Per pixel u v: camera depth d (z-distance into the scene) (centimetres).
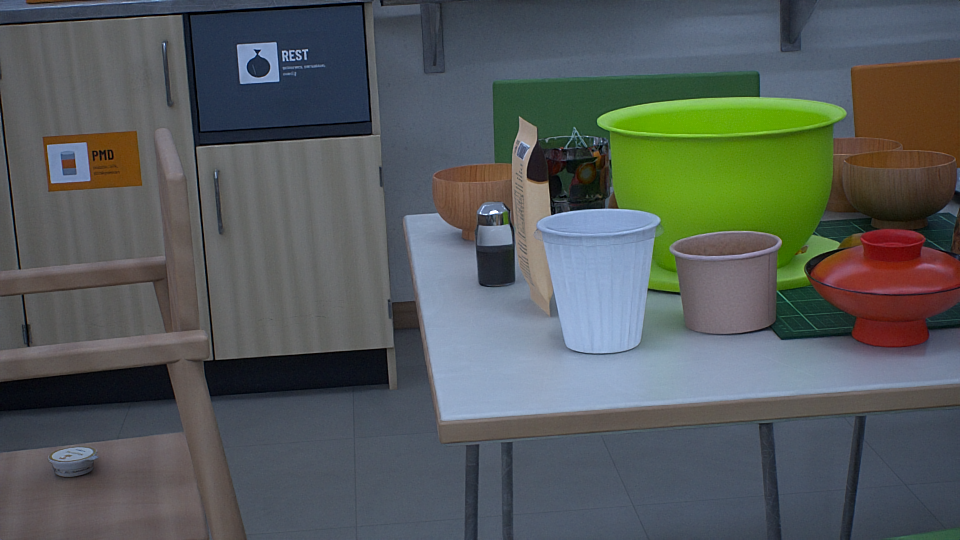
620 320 147.4
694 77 258.3
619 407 135.0
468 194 190.9
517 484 330.5
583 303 147.1
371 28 375.3
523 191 159.6
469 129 435.4
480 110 434.5
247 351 387.5
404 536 308.0
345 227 382.7
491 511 317.6
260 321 386.2
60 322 383.0
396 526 312.9
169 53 371.5
